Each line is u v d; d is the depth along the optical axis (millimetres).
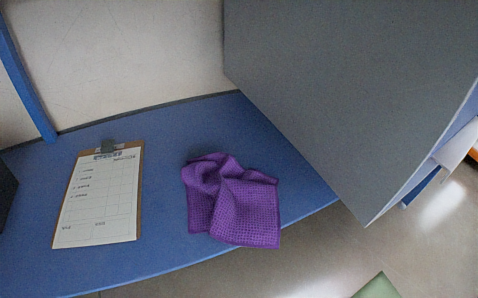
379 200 256
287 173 533
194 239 395
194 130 658
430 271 441
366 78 233
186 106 767
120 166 527
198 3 604
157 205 449
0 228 331
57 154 554
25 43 431
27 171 491
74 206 420
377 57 209
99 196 450
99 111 695
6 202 378
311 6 275
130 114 754
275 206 453
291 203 465
